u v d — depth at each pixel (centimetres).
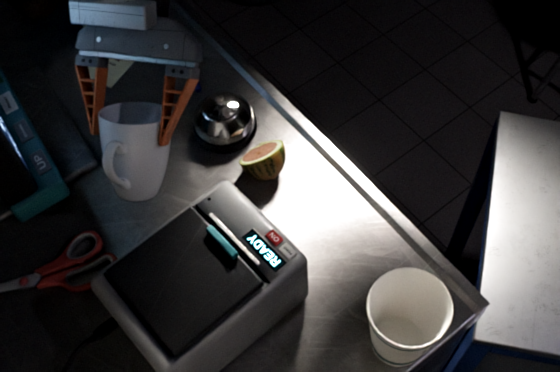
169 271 65.5
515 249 87.5
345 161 83.8
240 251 67.5
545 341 80.7
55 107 90.4
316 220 80.4
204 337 62.7
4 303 77.1
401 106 200.7
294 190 82.8
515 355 83.5
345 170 83.1
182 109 71.1
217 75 93.2
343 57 212.2
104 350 73.5
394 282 66.4
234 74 93.1
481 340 81.6
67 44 98.5
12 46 99.3
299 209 81.3
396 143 193.8
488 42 212.3
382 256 77.4
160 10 68.7
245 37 219.4
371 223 79.7
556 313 82.5
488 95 201.0
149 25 63.7
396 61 210.1
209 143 85.7
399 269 64.7
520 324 82.1
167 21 68.2
